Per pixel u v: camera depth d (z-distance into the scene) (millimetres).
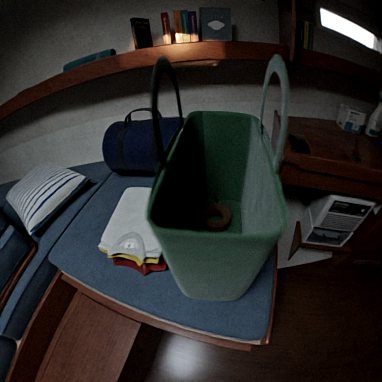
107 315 554
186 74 751
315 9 498
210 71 744
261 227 277
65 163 941
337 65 527
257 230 306
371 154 561
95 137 895
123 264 455
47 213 554
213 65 726
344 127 715
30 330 367
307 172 586
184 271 242
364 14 364
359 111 630
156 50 548
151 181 715
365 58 565
